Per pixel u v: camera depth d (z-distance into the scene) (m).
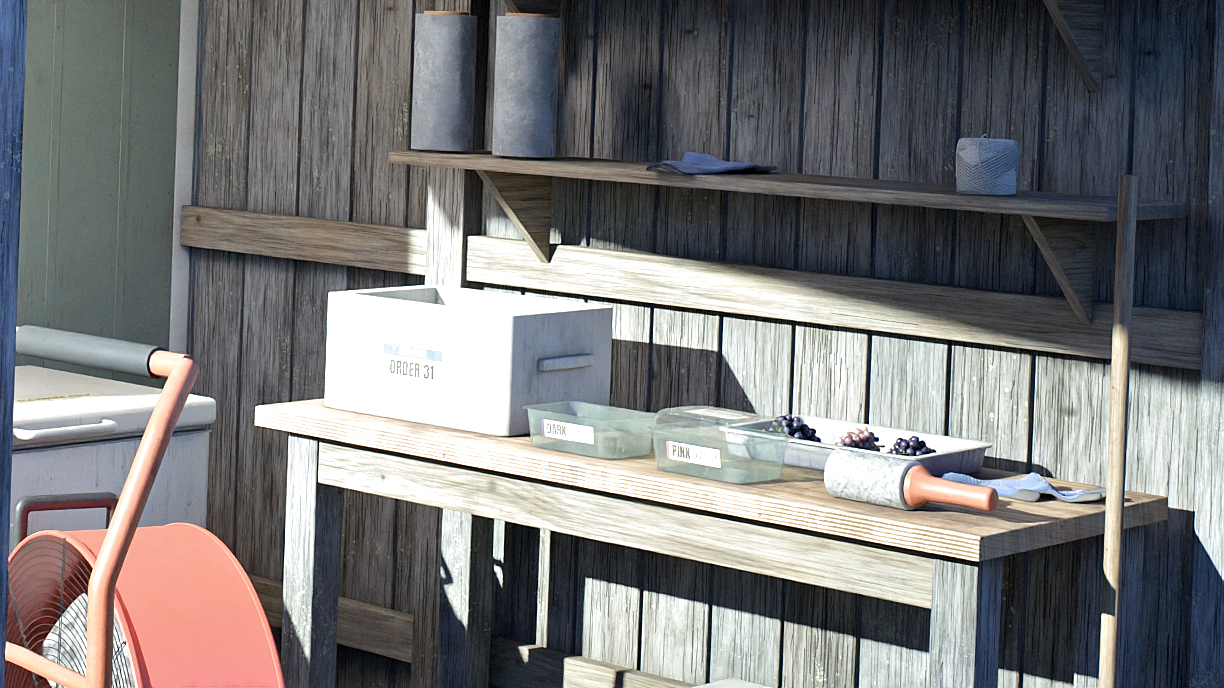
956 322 4.232
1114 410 3.691
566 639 4.843
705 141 4.636
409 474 4.375
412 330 4.419
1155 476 4.028
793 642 4.490
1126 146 4.069
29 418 4.468
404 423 4.406
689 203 4.658
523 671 4.864
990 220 4.234
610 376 4.779
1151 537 4.031
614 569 4.766
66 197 5.332
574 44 4.849
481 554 4.836
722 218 4.608
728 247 4.598
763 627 4.535
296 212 5.363
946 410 4.293
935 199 3.968
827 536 3.792
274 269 5.401
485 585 4.847
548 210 4.824
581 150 4.834
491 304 4.638
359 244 5.178
